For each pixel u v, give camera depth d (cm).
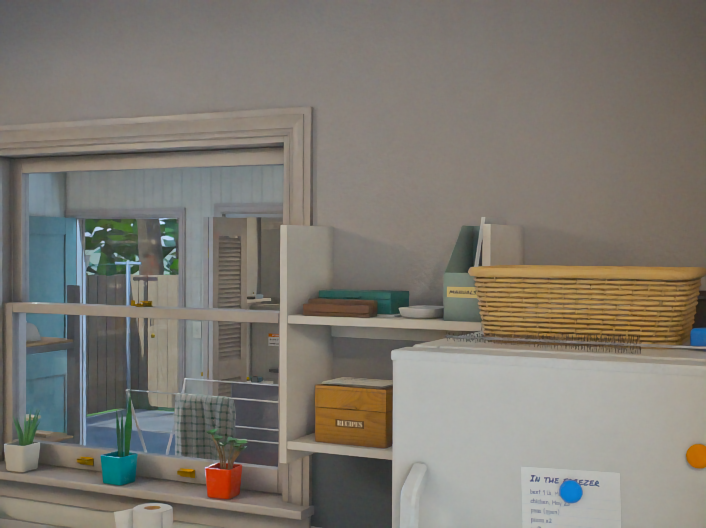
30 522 292.5
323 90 254.2
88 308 293.4
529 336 159.8
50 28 291.4
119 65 281.1
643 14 220.6
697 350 158.9
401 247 245.9
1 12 299.2
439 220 241.6
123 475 277.2
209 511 269.5
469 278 217.1
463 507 154.2
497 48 234.7
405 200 245.2
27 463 292.7
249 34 263.1
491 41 235.3
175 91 273.3
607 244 224.7
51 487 292.6
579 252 227.4
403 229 245.6
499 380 151.5
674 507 141.0
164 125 273.0
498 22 234.5
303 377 241.1
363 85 249.5
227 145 268.3
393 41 245.8
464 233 229.8
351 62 250.8
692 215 216.9
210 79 268.5
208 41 268.5
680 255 218.1
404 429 158.2
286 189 259.1
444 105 240.5
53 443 301.0
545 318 166.2
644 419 142.5
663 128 219.2
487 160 236.2
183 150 283.2
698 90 216.0
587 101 226.1
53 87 291.3
